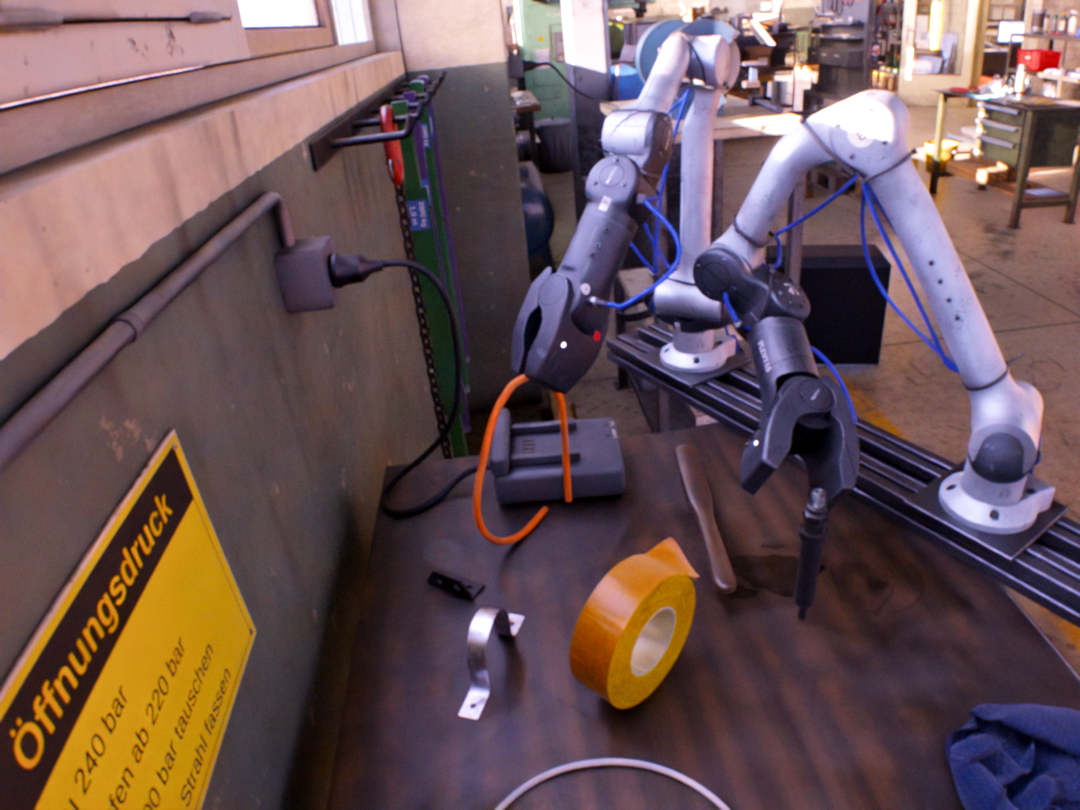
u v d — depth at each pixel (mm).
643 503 911
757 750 590
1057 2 7638
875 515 846
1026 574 693
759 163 6801
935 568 757
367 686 687
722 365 1128
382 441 1287
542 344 778
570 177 6866
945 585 733
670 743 605
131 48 594
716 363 1116
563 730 627
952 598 716
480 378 2884
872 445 915
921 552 781
